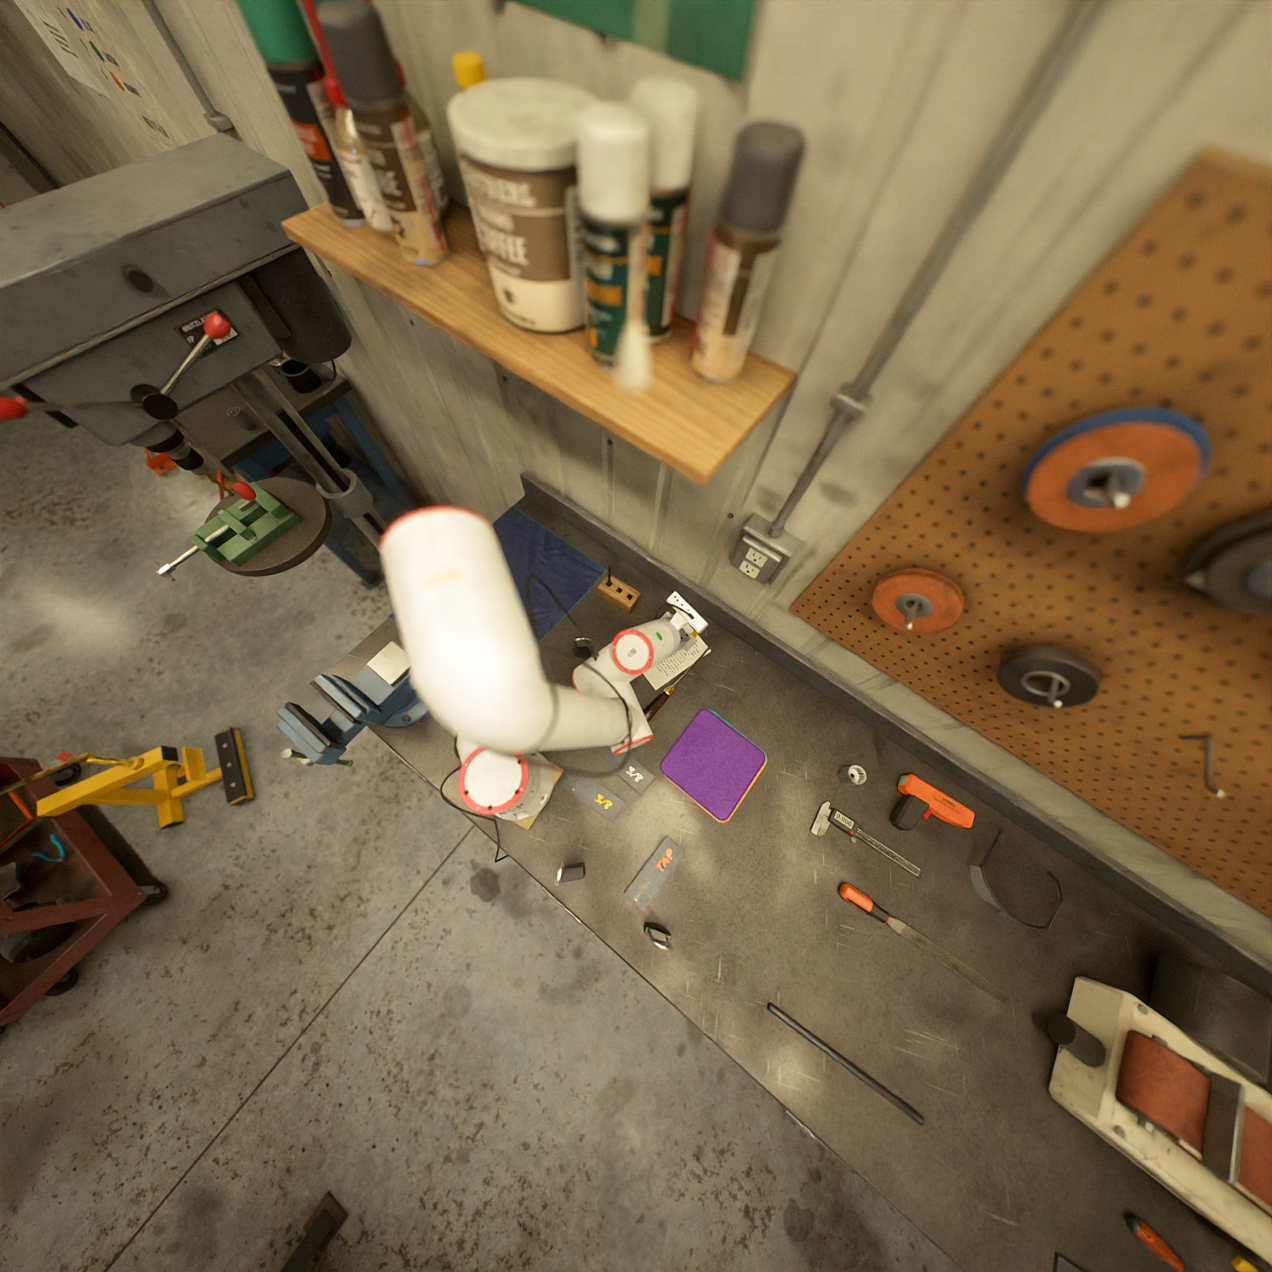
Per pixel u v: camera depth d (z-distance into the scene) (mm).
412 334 1020
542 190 407
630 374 252
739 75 371
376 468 1744
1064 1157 712
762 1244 1268
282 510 1072
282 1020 1419
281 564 1065
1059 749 697
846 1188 1323
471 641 352
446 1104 1357
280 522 1075
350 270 588
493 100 414
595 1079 1397
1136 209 302
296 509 1128
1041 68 271
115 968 1453
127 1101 1327
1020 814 876
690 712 981
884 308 430
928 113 326
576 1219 1271
